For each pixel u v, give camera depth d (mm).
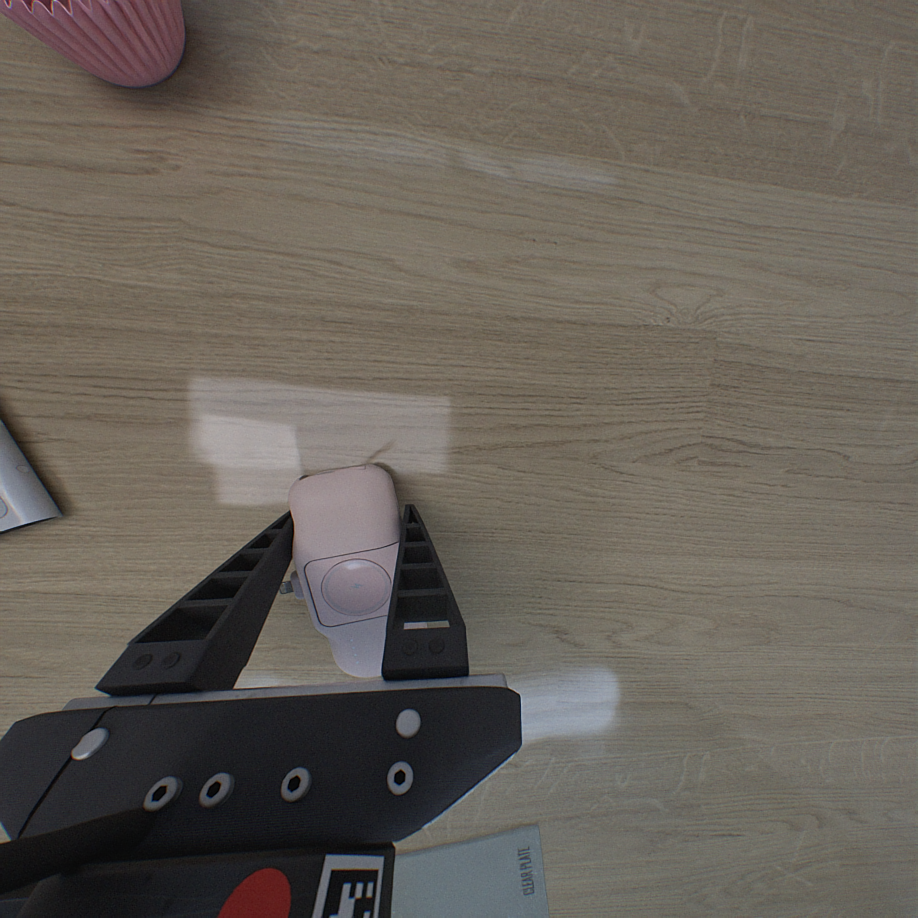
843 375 186
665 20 151
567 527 180
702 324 173
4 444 138
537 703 194
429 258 154
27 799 62
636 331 170
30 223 135
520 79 148
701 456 183
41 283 139
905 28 163
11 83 129
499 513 175
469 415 166
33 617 157
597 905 221
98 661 163
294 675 175
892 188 174
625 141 156
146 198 139
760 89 160
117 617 161
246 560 129
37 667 160
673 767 211
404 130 146
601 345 169
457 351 161
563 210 158
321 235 148
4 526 137
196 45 133
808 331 180
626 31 150
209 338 148
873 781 233
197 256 144
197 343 148
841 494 197
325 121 142
